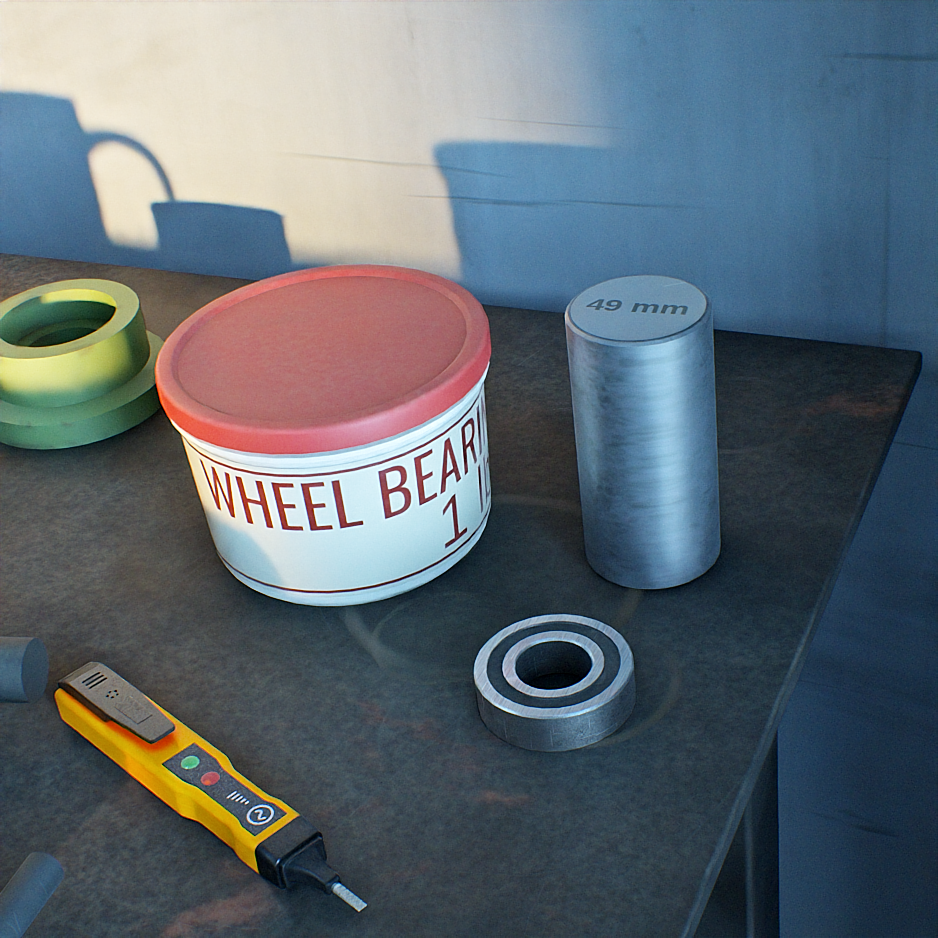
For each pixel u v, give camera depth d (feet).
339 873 1.676
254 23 2.602
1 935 1.517
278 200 2.768
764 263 2.474
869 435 2.210
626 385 1.839
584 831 1.686
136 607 2.078
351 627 1.995
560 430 2.303
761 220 2.438
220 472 1.953
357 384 1.932
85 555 2.183
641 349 1.811
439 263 2.708
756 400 2.311
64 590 2.124
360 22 2.526
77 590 2.121
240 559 2.034
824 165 2.353
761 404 2.301
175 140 2.786
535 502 2.169
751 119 2.360
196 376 1.989
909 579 2.674
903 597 2.698
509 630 1.883
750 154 2.389
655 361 1.820
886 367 2.344
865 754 2.909
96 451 2.393
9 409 2.420
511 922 1.600
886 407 2.260
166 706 1.917
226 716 1.891
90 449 2.399
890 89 2.256
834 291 2.453
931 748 2.843
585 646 1.845
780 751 2.984
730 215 2.454
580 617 1.888
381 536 1.964
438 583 2.050
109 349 2.396
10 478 2.359
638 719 1.812
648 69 2.381
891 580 2.689
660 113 2.410
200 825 1.753
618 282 1.926
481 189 2.600
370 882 1.662
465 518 2.038
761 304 2.513
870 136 2.303
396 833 1.713
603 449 1.902
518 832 1.695
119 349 2.411
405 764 1.795
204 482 2.004
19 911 1.541
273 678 1.937
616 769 1.754
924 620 2.705
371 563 1.982
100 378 2.404
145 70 2.733
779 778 3.020
